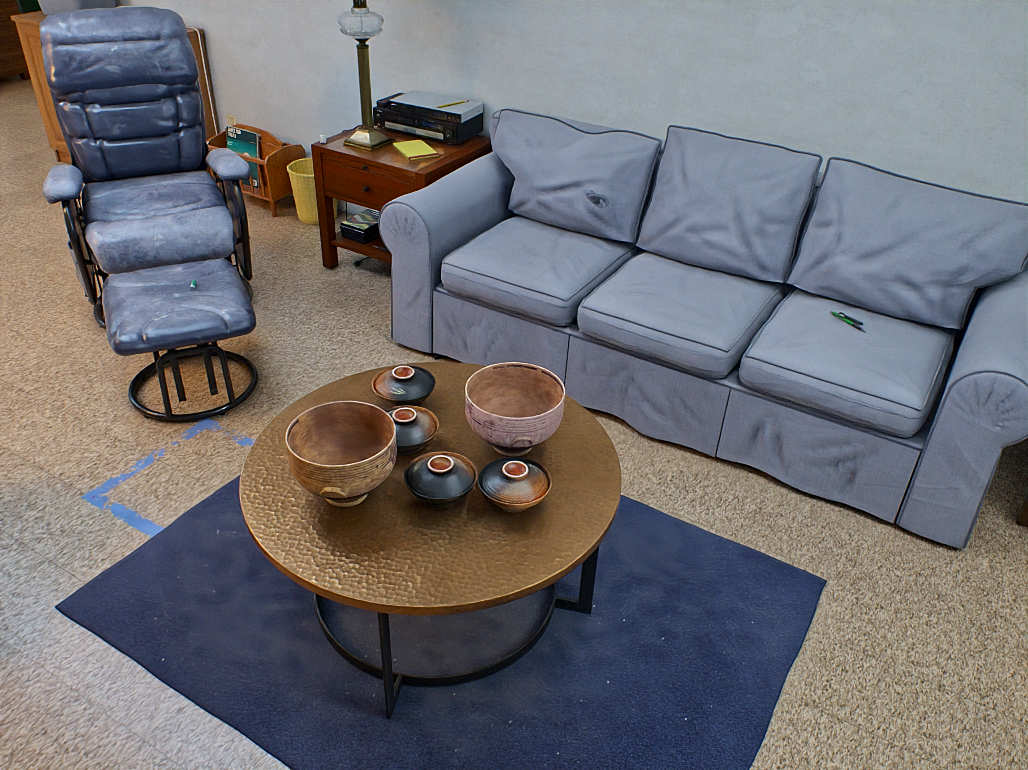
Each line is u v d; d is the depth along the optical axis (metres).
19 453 2.752
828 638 2.241
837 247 2.729
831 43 2.892
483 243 3.122
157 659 2.110
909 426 2.419
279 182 4.282
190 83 3.391
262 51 4.240
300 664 2.112
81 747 1.916
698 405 2.759
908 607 2.339
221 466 2.732
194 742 1.936
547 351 2.982
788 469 2.681
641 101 3.338
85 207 3.201
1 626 2.185
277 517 1.916
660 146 3.088
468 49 3.630
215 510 2.555
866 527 2.597
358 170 3.525
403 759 1.912
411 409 2.107
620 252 3.156
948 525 2.479
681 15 3.106
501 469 1.949
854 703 2.079
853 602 2.347
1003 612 2.335
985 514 2.664
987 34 2.651
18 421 2.891
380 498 1.980
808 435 2.597
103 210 3.133
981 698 2.103
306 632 2.193
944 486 2.432
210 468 2.723
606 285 2.903
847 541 2.544
